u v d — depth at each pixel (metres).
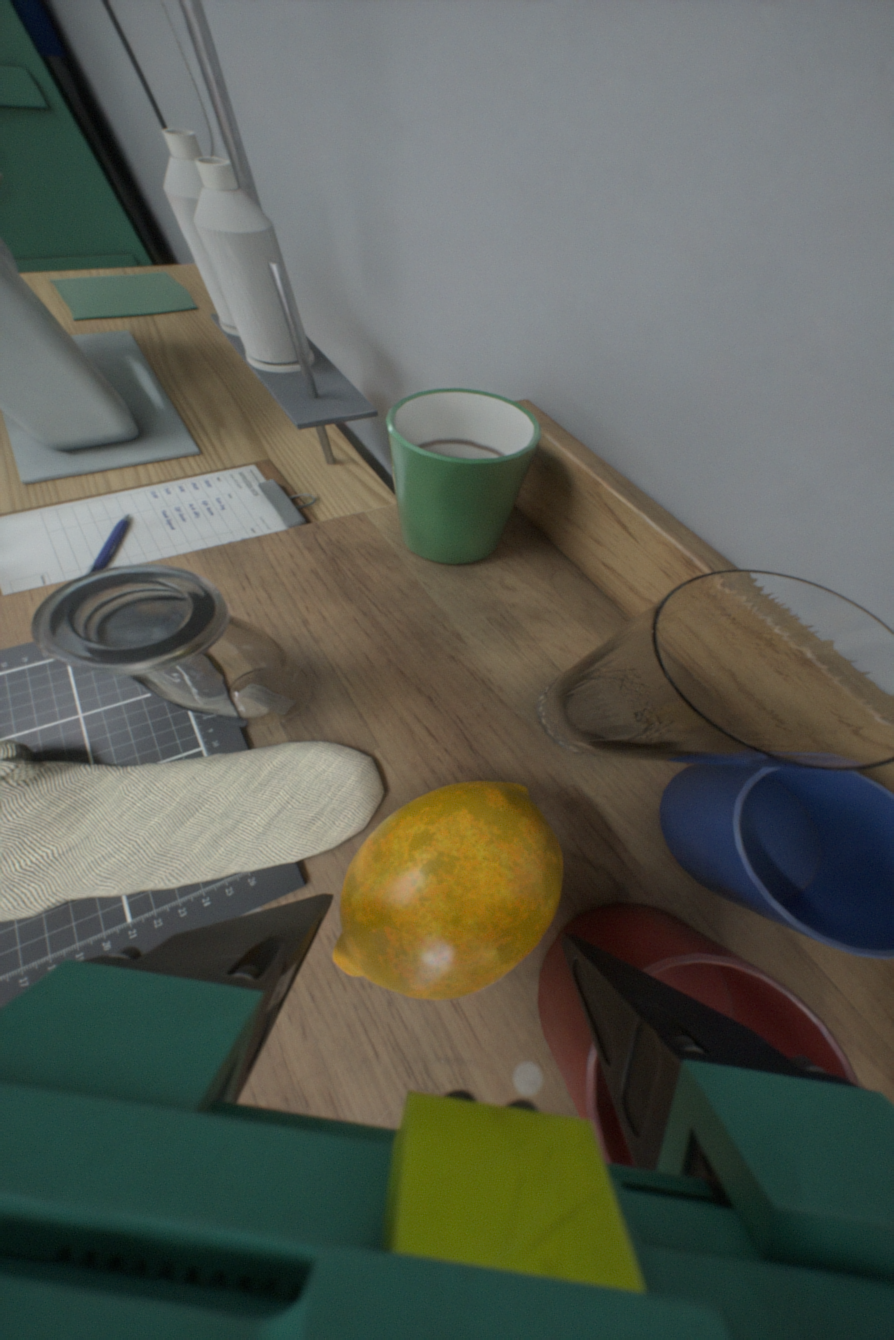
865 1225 0.052
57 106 0.812
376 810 0.178
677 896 0.171
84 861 0.150
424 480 0.179
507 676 0.217
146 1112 0.051
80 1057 0.056
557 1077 0.140
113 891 0.147
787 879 0.175
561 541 0.260
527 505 0.271
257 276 0.246
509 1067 0.140
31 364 0.345
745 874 0.135
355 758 0.181
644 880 0.173
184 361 0.545
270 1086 0.133
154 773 0.168
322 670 0.210
